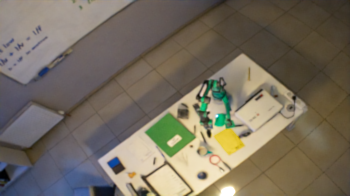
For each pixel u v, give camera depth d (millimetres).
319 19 2986
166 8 2895
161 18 2990
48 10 1964
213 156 1992
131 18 2703
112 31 2691
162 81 3177
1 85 2242
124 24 2715
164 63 3261
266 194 2440
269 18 3157
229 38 3180
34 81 2521
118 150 2189
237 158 1942
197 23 3371
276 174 2491
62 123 3308
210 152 1928
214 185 2606
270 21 3137
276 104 1921
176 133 2089
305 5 3107
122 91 3257
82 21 2310
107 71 3182
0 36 1826
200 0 3121
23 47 2088
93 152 3054
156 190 1988
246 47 3083
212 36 3245
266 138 1943
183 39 3327
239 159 1936
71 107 3278
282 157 2540
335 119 2526
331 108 2579
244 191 2508
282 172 2483
